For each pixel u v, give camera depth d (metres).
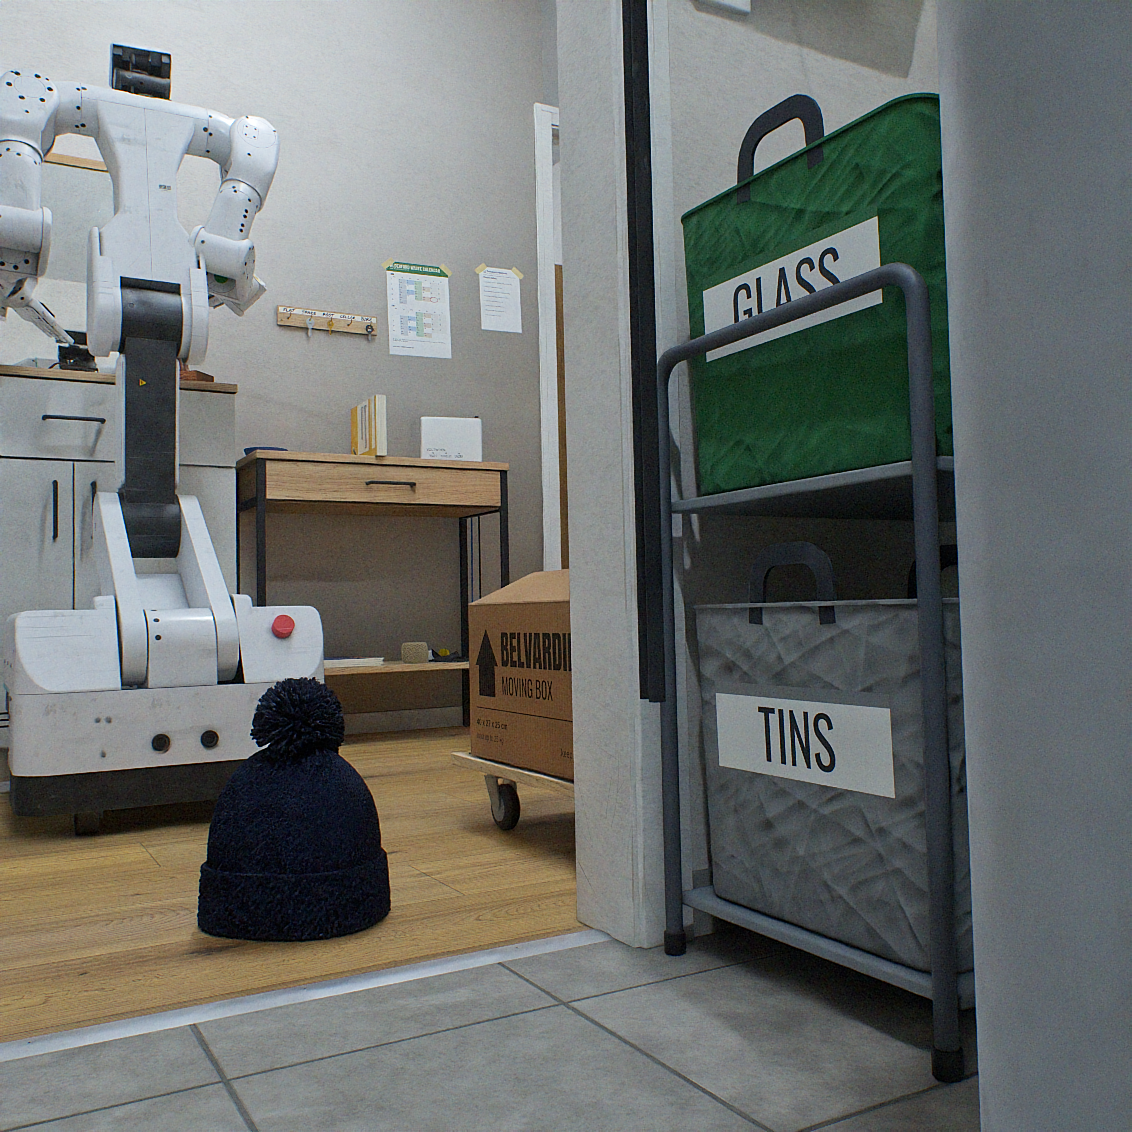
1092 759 0.387
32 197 2.087
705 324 1.106
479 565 3.401
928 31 1.442
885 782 0.892
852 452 0.936
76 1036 0.925
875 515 1.241
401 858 1.586
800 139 1.318
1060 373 0.397
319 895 1.197
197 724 1.868
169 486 2.215
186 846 1.705
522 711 1.631
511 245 3.639
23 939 1.222
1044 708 0.400
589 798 1.221
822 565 0.954
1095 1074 0.384
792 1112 0.762
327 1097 0.802
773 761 1.016
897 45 1.411
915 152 0.878
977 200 0.428
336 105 3.359
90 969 1.111
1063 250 0.397
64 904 1.370
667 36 1.207
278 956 1.140
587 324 1.229
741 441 1.063
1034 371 0.404
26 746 1.751
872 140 0.909
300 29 3.315
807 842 0.979
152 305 2.180
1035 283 0.404
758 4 1.296
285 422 3.227
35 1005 1.010
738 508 1.114
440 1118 0.765
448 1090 0.809
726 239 1.076
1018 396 0.410
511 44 3.680
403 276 3.438
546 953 1.129
